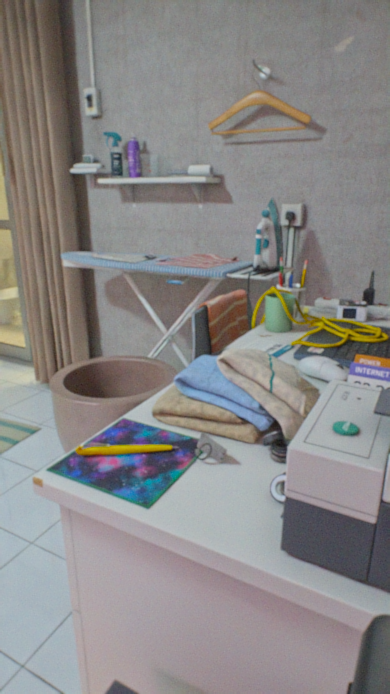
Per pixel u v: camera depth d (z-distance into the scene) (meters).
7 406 2.414
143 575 0.522
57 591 1.280
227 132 1.833
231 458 0.595
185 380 0.683
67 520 0.566
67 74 2.202
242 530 0.466
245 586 0.450
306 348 0.983
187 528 0.468
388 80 1.587
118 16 1.993
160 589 0.515
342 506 0.386
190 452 0.605
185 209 2.107
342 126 1.697
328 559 0.409
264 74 1.766
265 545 0.446
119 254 2.125
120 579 0.545
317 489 0.393
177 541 0.461
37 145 2.169
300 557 0.424
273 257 1.716
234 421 0.638
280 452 0.579
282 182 1.860
